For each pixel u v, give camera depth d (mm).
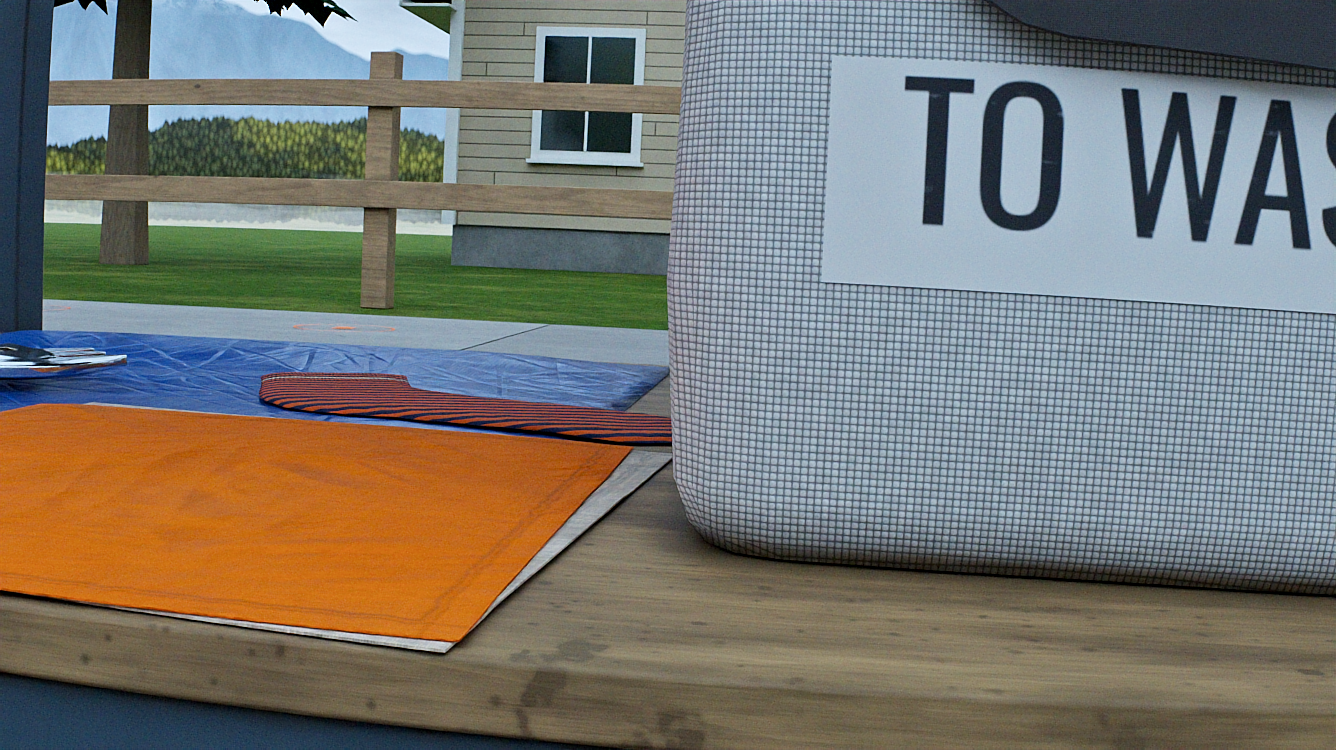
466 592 313
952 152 341
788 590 342
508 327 5025
